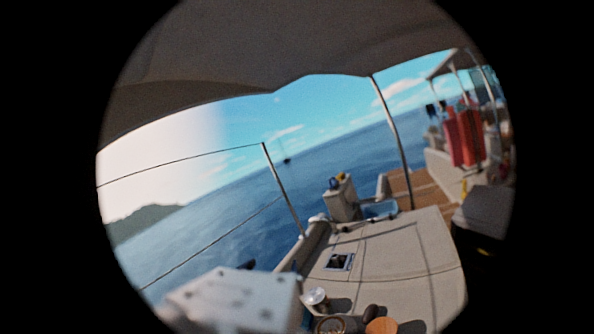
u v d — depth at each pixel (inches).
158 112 14.12
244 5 10.43
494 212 13.68
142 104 11.62
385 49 33.24
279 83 38.23
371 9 15.81
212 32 12.44
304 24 18.33
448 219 62.97
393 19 18.58
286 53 25.67
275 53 24.35
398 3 12.99
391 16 17.57
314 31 20.96
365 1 13.64
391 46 31.55
